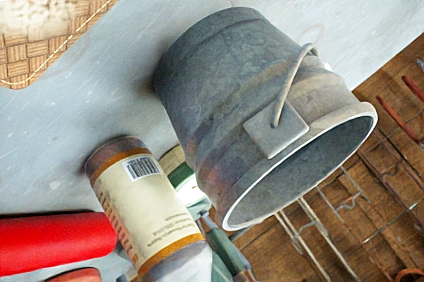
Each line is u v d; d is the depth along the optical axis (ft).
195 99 1.073
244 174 0.969
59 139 1.202
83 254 1.515
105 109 1.213
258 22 1.147
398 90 5.949
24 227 1.323
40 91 1.008
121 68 1.110
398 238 5.363
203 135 1.057
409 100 5.868
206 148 1.039
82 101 1.127
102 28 0.961
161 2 0.999
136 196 1.260
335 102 0.989
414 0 1.805
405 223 5.632
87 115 1.188
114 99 1.200
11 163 1.162
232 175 0.996
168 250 1.191
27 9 0.788
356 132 1.244
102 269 2.375
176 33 1.121
